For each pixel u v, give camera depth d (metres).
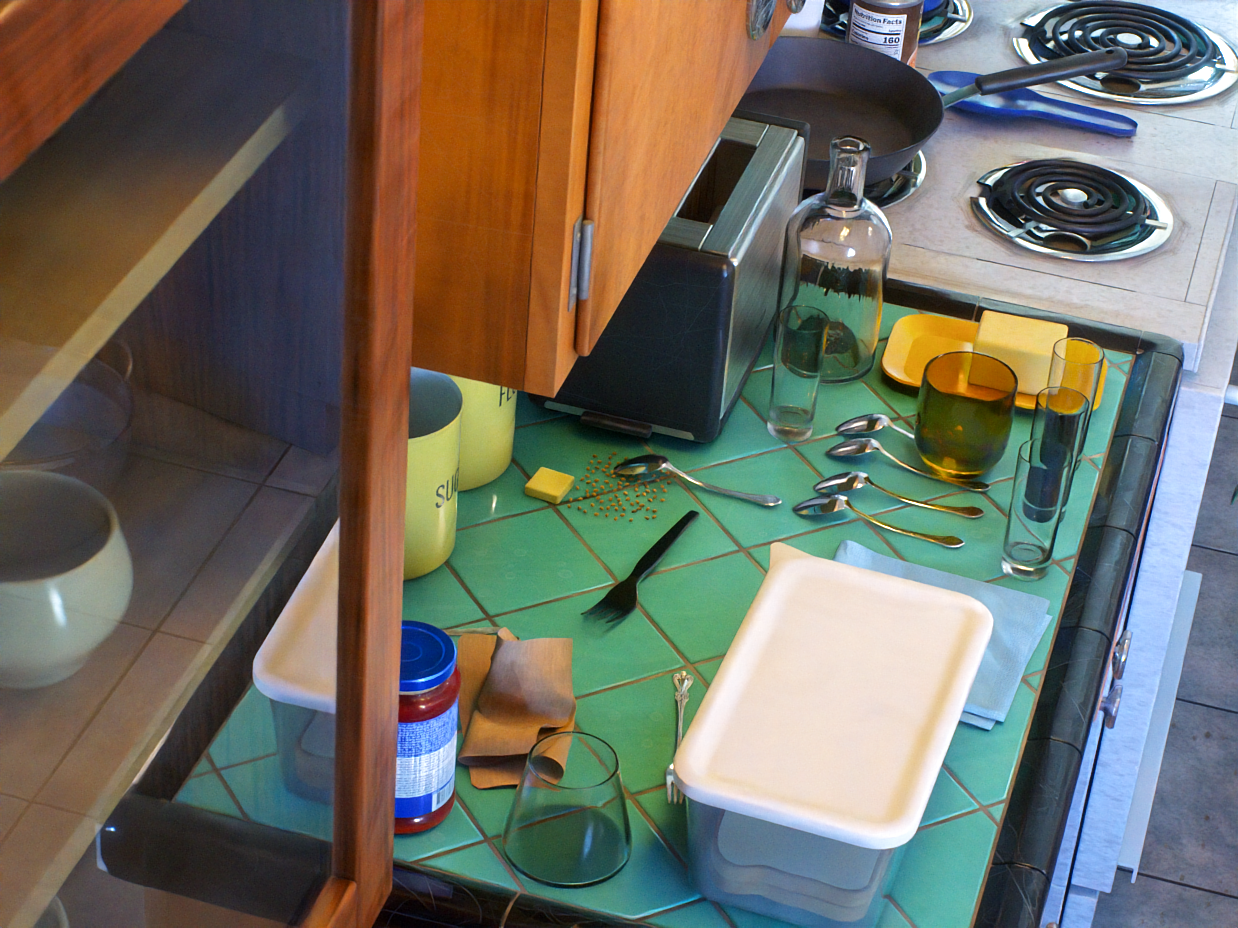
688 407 2.323
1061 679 2.131
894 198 2.733
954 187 2.769
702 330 2.280
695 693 2.096
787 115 2.818
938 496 2.330
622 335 2.305
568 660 2.038
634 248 1.730
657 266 2.260
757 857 1.910
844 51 2.859
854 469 2.352
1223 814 3.431
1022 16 3.099
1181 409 2.604
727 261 2.251
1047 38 3.086
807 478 2.336
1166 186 2.800
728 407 2.369
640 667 2.117
